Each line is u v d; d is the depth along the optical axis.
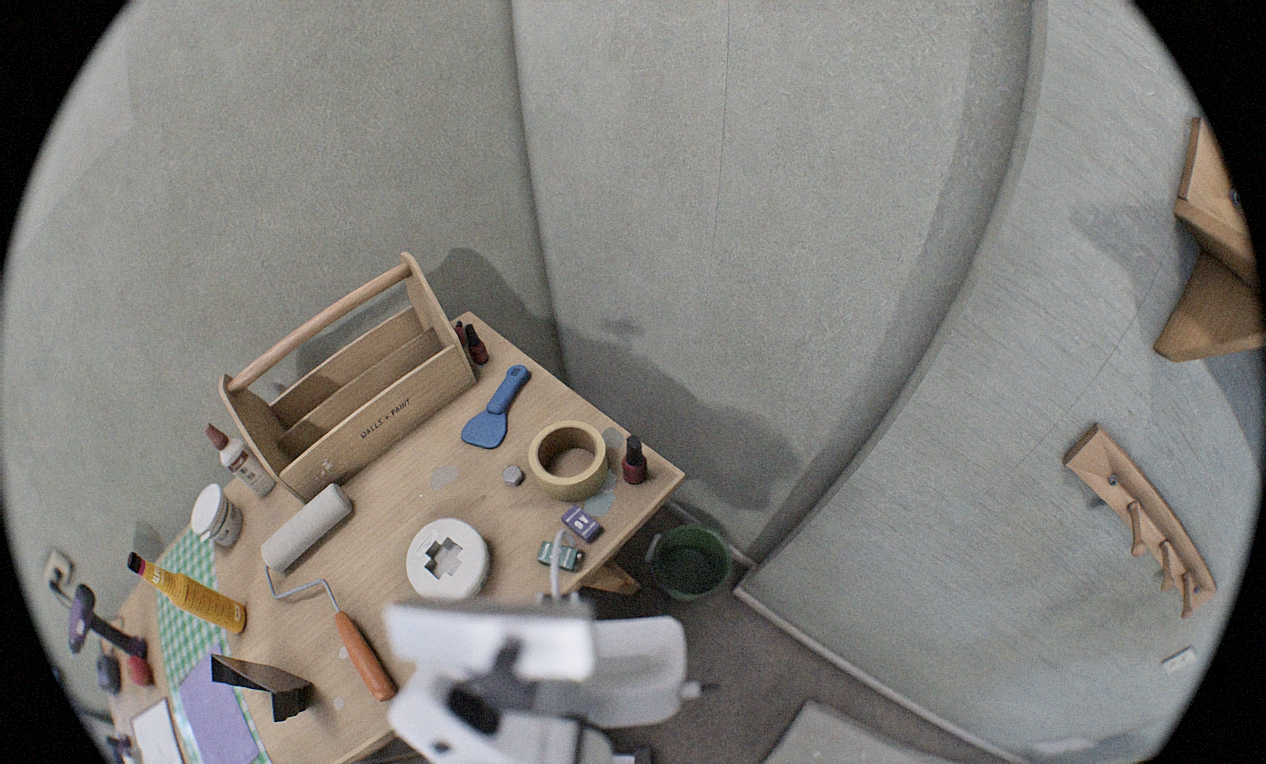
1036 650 0.262
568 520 0.425
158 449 0.295
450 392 0.577
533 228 0.845
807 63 0.273
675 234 0.586
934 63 0.174
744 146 0.405
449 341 0.562
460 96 0.515
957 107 0.189
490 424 0.541
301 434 0.457
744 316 0.587
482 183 0.675
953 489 0.343
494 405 0.551
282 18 0.161
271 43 0.181
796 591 0.776
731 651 0.910
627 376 0.968
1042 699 0.238
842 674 0.802
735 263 0.538
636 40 0.379
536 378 0.620
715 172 0.461
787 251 0.462
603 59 0.435
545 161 0.688
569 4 0.381
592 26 0.397
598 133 0.551
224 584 0.302
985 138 0.187
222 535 0.334
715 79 0.361
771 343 0.578
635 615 1.008
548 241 0.862
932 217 0.288
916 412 0.346
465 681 0.176
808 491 0.706
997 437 0.269
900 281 0.363
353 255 0.545
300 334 0.394
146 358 0.241
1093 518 0.170
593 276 0.819
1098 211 0.091
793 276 0.478
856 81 0.251
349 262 0.545
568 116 0.565
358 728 0.226
